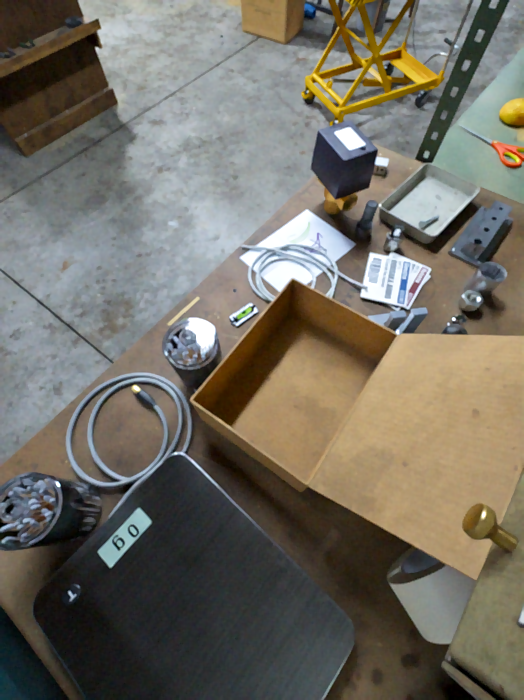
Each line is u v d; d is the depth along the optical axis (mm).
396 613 386
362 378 507
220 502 412
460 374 350
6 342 1533
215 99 2367
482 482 271
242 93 2396
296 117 2266
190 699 336
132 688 340
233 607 367
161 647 353
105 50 2662
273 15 2575
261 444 466
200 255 1749
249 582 376
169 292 1647
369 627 381
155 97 2384
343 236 639
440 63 2521
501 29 2711
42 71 1975
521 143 813
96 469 458
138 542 395
